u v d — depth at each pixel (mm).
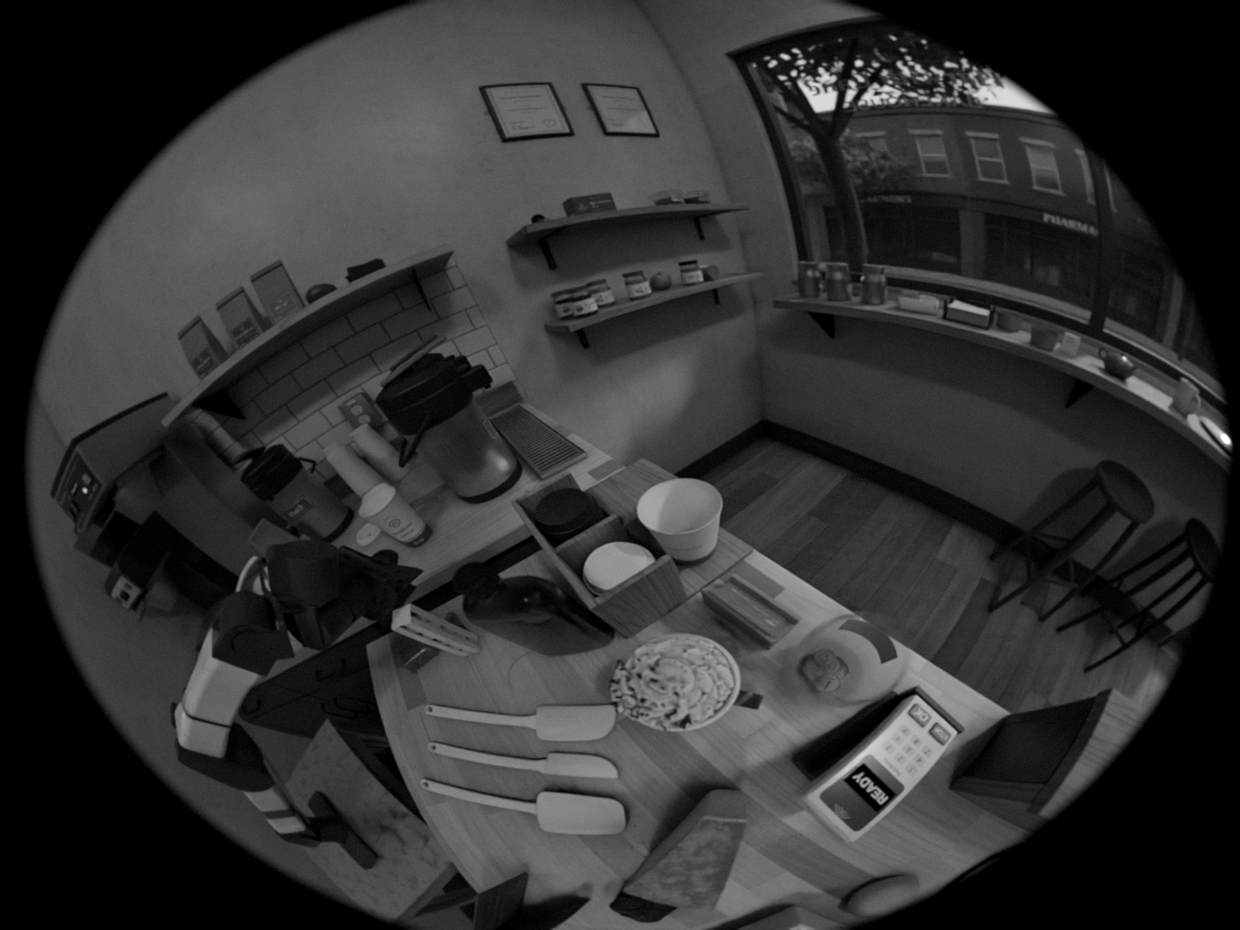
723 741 217
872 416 1264
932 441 1059
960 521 1079
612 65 382
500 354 939
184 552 427
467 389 542
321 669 438
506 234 733
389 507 487
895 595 962
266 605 176
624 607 291
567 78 393
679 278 1117
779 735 207
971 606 776
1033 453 661
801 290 989
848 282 828
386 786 211
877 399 1189
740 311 1371
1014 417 684
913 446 1157
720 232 1079
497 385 987
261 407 582
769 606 320
